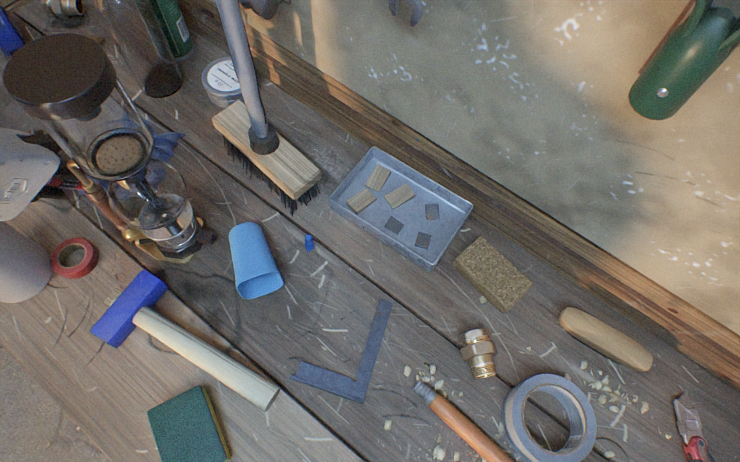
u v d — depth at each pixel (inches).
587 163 20.65
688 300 22.72
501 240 29.78
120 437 23.63
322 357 25.91
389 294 27.89
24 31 36.15
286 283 27.75
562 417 25.05
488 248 28.29
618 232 22.46
